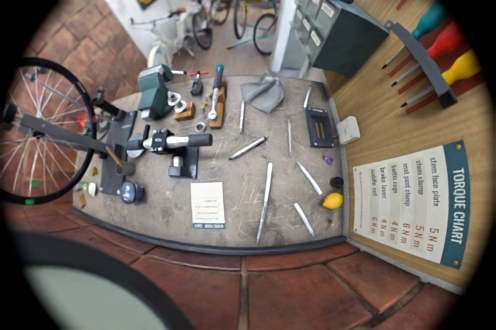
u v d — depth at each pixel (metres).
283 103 0.436
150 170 0.391
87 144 0.226
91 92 0.528
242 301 0.161
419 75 0.086
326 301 0.128
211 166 0.395
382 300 0.078
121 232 0.321
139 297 0.052
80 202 0.338
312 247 0.329
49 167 0.261
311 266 0.256
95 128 0.275
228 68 1.555
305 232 0.363
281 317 0.115
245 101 0.432
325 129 0.413
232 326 0.100
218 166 0.396
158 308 0.054
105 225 0.320
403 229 0.139
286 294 0.167
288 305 0.139
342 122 0.336
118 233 0.321
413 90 0.110
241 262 0.300
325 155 0.405
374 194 0.239
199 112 0.427
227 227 0.365
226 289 0.186
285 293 0.170
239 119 0.422
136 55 0.894
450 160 0.060
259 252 0.327
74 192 0.359
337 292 0.141
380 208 0.214
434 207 0.083
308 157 0.403
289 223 0.369
